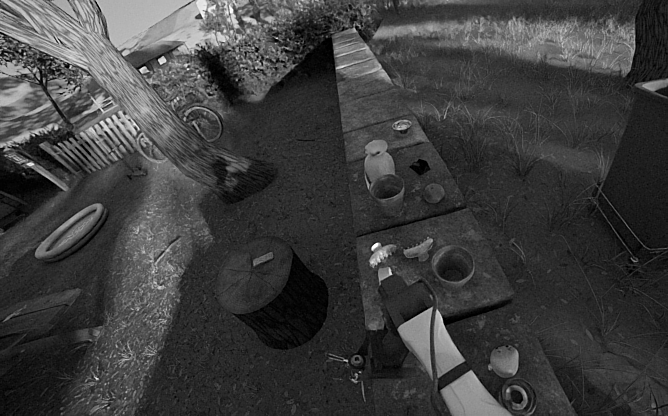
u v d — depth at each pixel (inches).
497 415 8.62
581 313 41.76
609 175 47.97
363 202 42.81
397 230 36.76
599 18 156.13
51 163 208.30
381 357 17.32
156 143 79.58
